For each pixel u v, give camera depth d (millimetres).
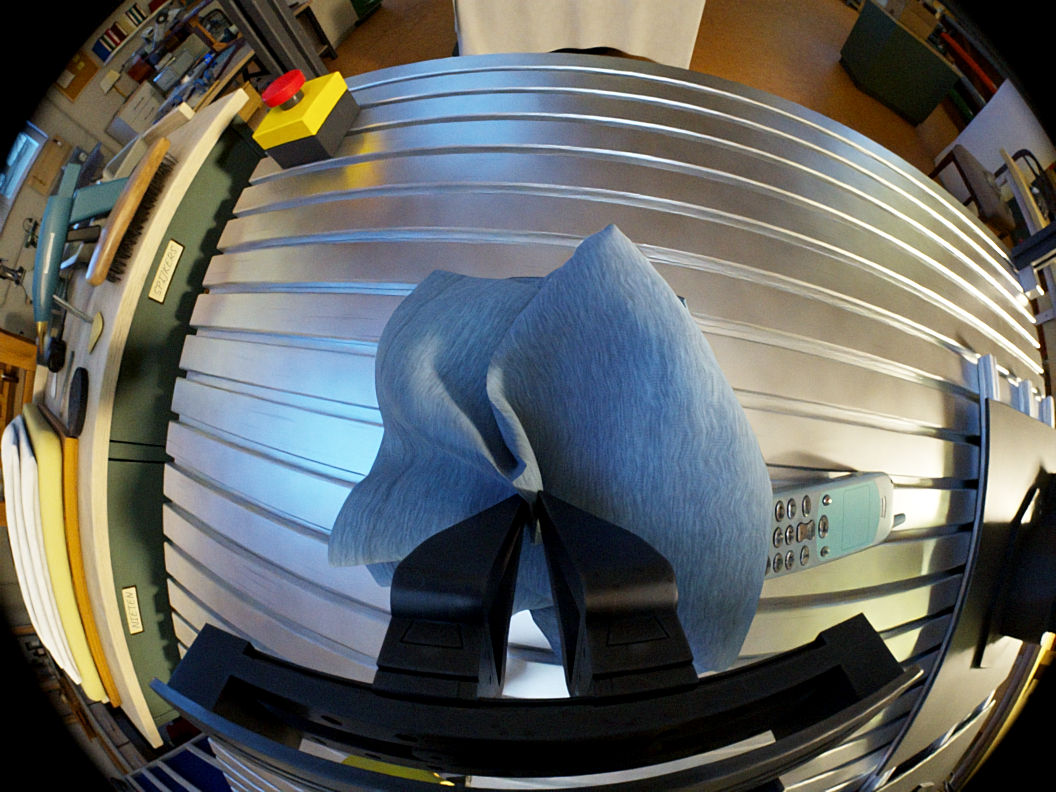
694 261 207
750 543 117
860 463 171
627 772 149
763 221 202
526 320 149
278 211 238
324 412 216
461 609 61
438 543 81
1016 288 171
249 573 190
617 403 133
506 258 209
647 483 130
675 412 122
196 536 198
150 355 243
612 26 873
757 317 192
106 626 131
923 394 172
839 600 162
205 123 216
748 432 119
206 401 215
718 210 205
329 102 208
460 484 152
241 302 225
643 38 909
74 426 156
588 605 62
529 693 167
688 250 202
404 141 236
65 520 132
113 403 188
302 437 202
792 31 1333
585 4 770
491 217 215
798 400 183
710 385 118
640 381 127
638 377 127
